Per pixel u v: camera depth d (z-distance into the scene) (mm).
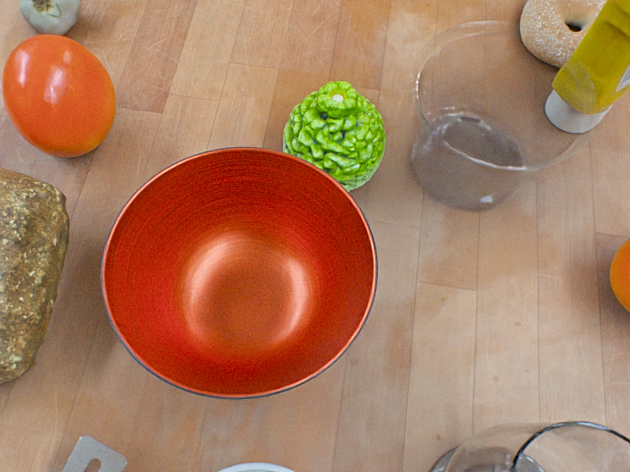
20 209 332
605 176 418
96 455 314
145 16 475
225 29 470
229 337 356
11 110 361
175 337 340
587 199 410
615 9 331
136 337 303
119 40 464
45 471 333
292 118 379
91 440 317
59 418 345
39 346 350
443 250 393
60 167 416
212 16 476
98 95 376
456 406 351
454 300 379
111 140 425
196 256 369
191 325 354
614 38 344
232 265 375
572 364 362
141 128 430
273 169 342
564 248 395
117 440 341
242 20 474
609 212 406
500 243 396
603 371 361
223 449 339
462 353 364
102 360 360
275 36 468
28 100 352
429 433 344
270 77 451
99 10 477
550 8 446
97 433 342
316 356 315
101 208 403
